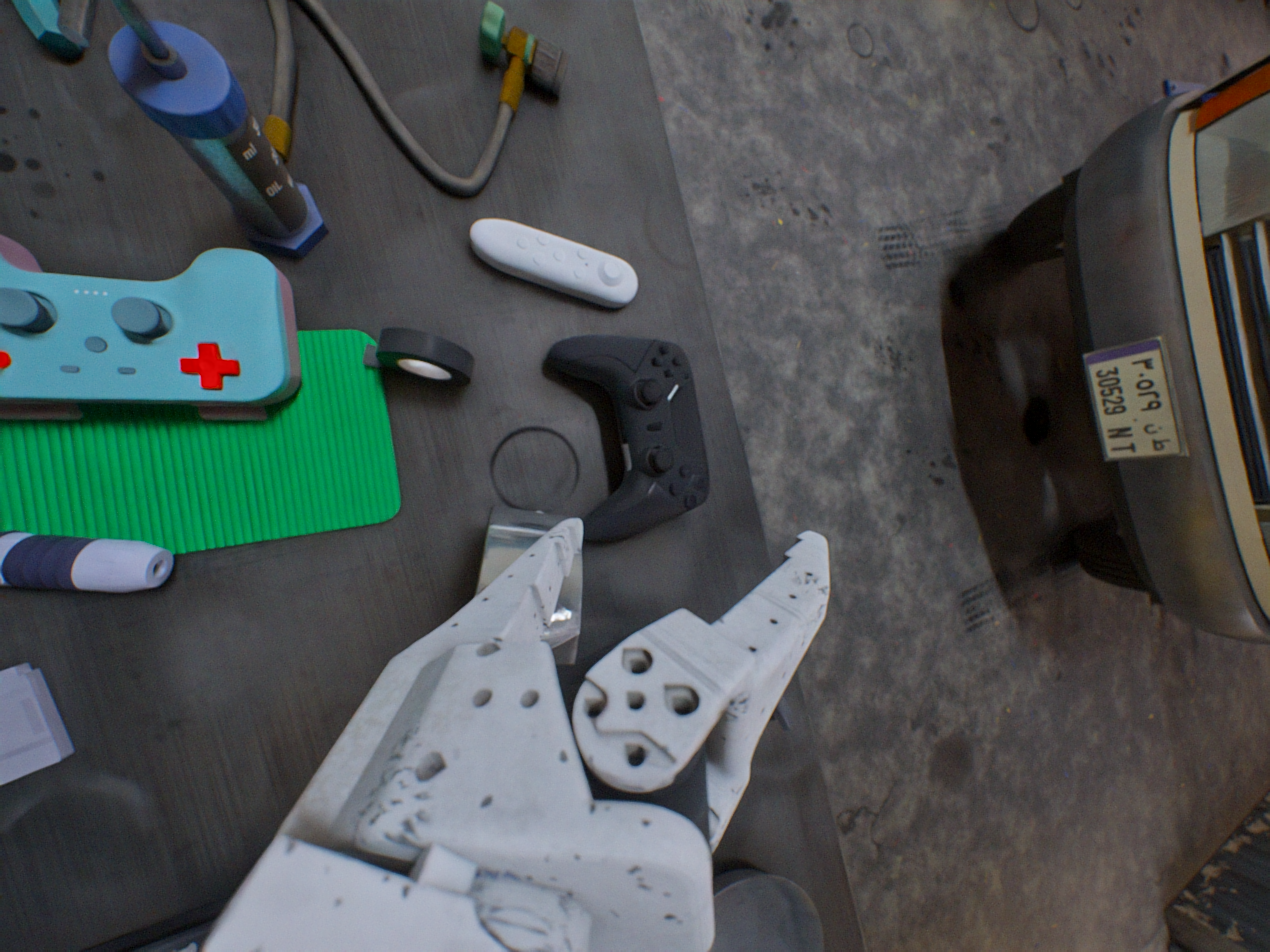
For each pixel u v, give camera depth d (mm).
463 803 54
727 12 1498
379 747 69
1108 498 2111
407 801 55
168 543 248
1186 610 1285
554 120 340
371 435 285
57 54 242
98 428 241
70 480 236
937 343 1766
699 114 1440
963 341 1818
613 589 337
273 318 240
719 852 357
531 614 111
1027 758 1827
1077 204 1280
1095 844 1950
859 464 1598
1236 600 1177
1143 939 2035
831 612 1523
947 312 1794
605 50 357
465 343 310
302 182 281
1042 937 1805
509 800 54
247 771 258
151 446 248
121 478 243
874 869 1532
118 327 217
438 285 306
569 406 333
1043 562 1923
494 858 52
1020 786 1804
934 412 1741
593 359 300
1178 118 1154
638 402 298
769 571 386
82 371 214
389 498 286
